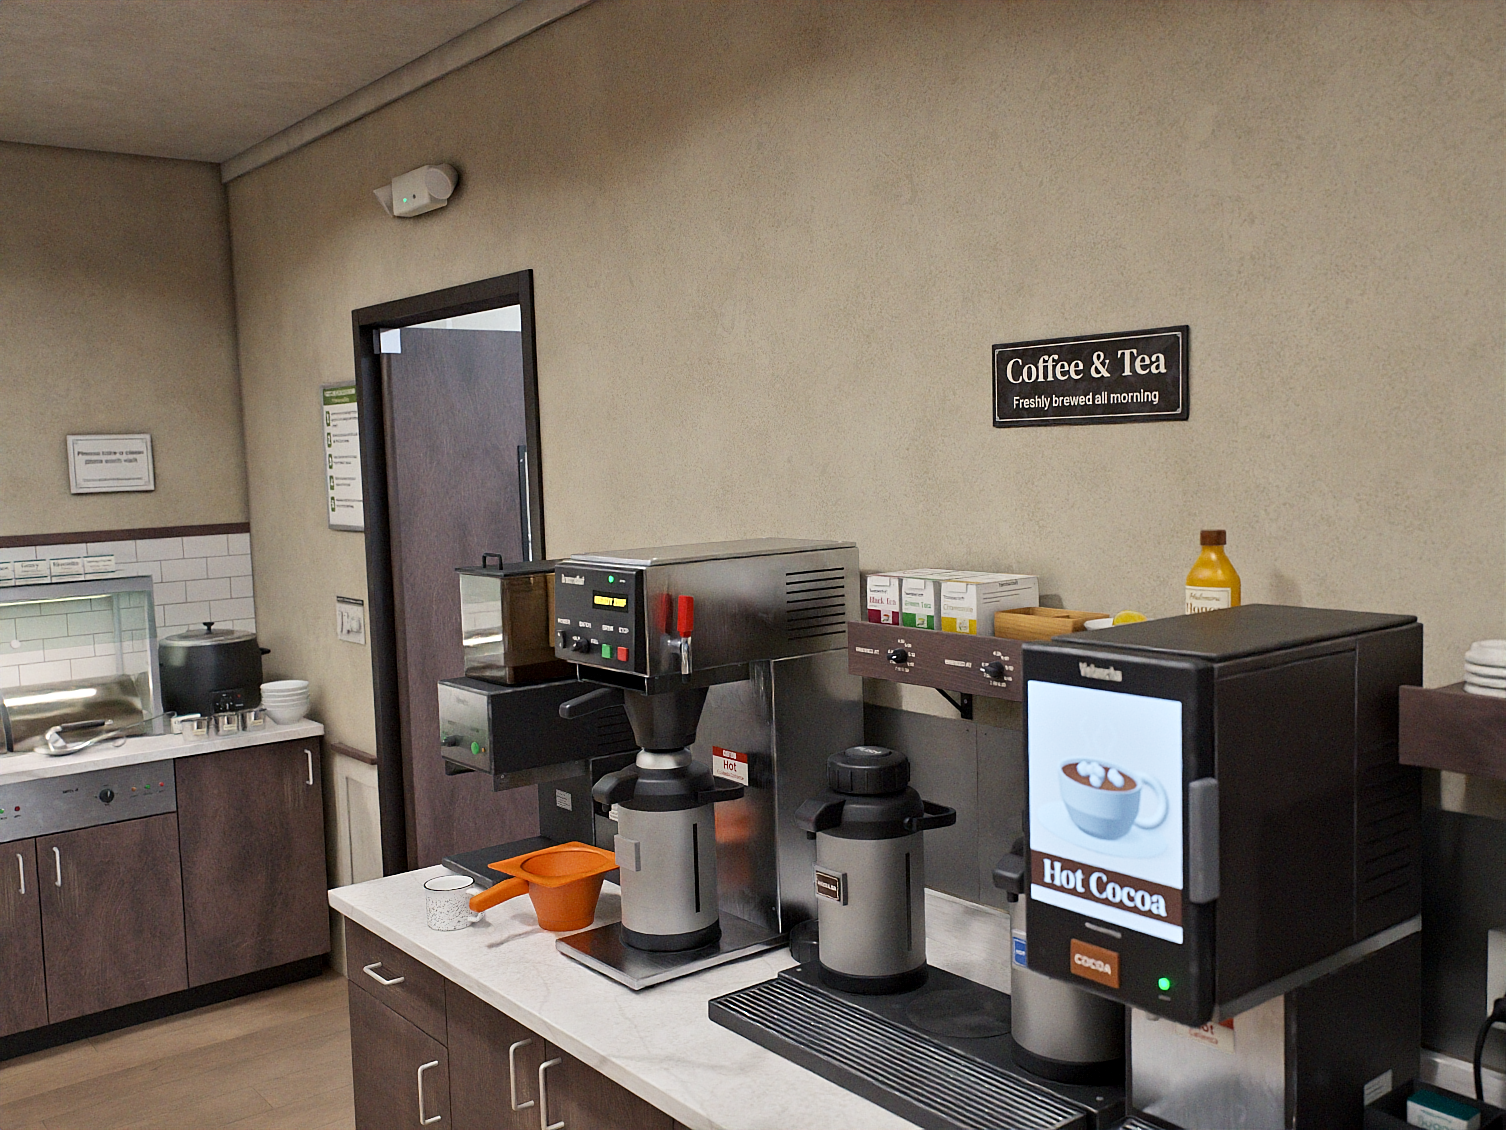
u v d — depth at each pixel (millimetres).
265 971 4596
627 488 3118
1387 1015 1628
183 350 4902
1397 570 1764
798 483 2656
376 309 4047
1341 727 1535
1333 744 1526
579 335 3223
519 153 3367
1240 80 1878
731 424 2804
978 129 2239
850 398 2524
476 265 3581
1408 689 1547
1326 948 1539
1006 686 2005
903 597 2207
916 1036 1973
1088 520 2131
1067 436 2149
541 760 2783
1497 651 1540
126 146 4655
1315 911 1521
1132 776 1428
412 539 4241
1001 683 2012
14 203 4561
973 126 2247
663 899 2318
